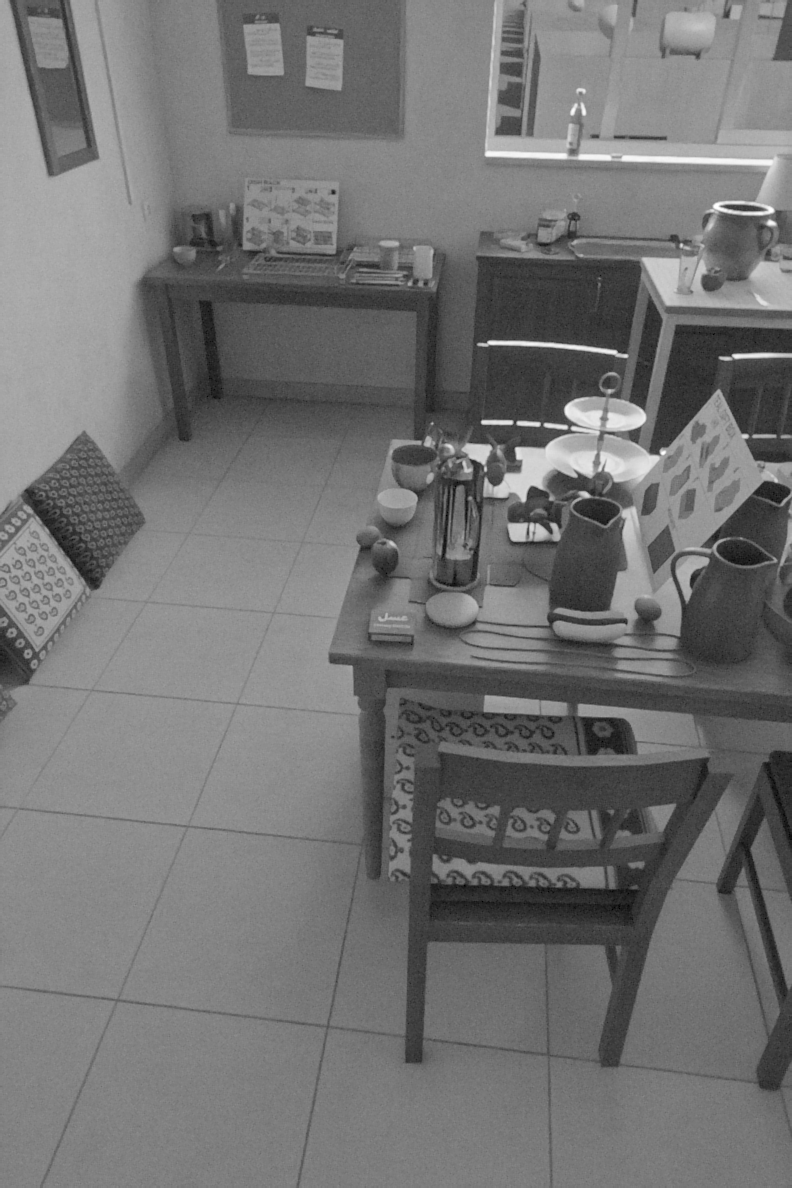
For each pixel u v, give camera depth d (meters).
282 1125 1.563
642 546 1.815
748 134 3.479
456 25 3.291
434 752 1.115
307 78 3.438
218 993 1.763
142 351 3.575
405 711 1.734
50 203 2.768
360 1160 1.519
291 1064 1.650
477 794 1.140
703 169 3.465
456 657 1.505
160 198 3.637
